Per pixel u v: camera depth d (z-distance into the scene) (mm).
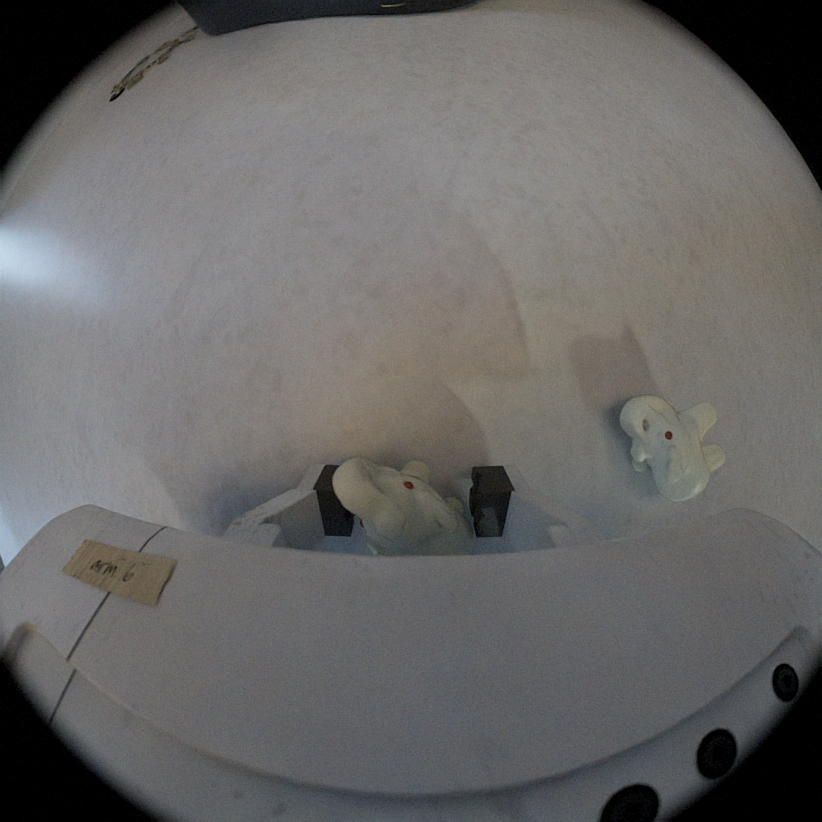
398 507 72
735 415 100
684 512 104
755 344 96
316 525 82
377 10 82
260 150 101
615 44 81
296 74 97
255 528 62
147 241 106
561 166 97
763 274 92
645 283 99
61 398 114
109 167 103
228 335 107
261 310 106
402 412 106
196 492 111
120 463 113
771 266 91
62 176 105
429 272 103
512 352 103
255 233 104
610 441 103
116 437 112
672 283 98
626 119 91
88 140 102
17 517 128
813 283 86
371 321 104
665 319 99
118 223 106
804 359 93
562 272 101
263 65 96
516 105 95
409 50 94
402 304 104
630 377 102
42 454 118
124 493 114
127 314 108
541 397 104
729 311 97
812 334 90
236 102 99
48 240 109
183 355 108
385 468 83
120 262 107
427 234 102
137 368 109
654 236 97
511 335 103
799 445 97
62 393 113
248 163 102
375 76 96
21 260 112
